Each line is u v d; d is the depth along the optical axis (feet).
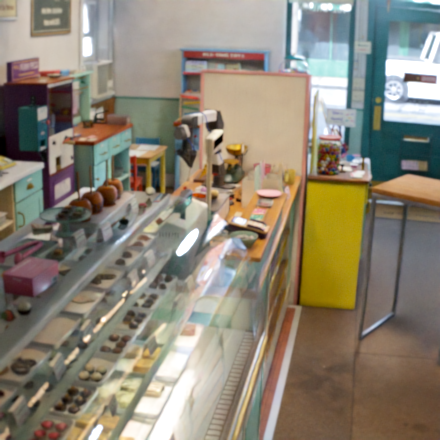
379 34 23.138
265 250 9.674
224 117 14.925
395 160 24.273
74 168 18.945
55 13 19.759
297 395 11.993
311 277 15.601
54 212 6.901
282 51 23.957
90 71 21.217
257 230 9.220
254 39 24.023
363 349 13.725
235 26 24.018
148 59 24.944
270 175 12.151
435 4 22.436
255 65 24.175
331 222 15.160
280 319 13.461
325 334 14.384
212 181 14.201
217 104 14.874
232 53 23.629
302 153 14.824
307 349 13.717
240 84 14.658
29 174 15.258
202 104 14.930
